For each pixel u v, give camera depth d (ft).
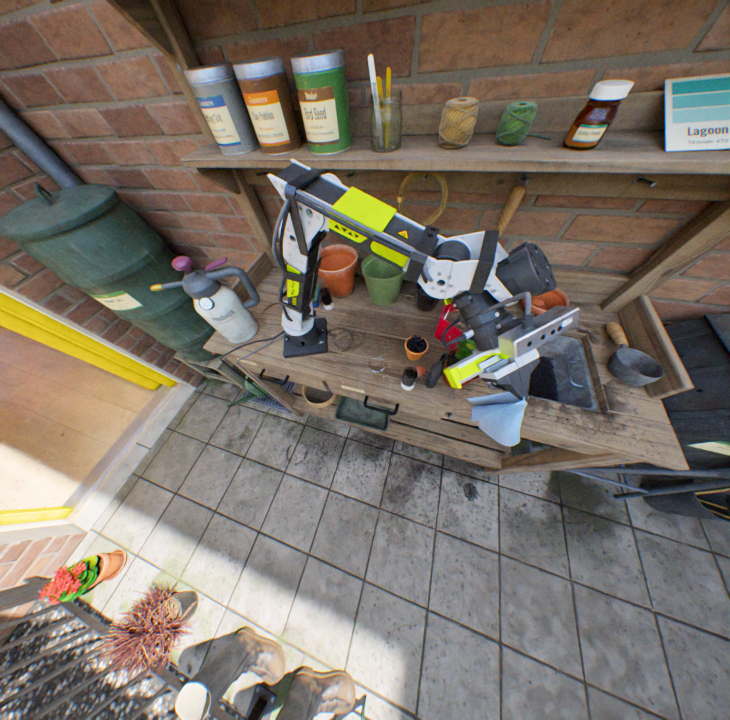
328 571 3.471
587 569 3.240
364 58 1.435
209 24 1.509
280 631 3.170
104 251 2.520
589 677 2.740
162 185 2.707
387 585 3.329
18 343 6.942
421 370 1.983
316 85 1.264
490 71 1.341
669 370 1.620
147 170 2.595
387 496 3.935
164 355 4.635
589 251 1.964
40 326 3.414
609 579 3.169
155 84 1.884
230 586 3.474
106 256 2.552
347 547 3.607
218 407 5.157
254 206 2.399
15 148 2.585
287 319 1.854
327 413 4.124
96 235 2.424
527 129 1.269
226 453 4.580
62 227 2.235
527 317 0.786
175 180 2.598
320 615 3.222
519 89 1.361
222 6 1.430
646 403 1.697
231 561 3.637
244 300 2.707
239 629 3.212
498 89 1.384
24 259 2.795
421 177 1.779
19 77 2.155
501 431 1.352
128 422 5.147
